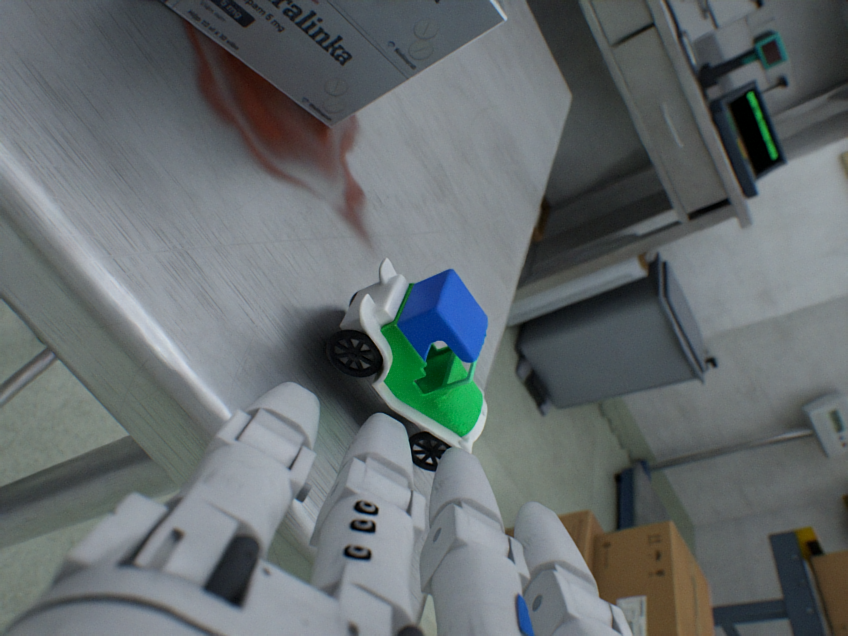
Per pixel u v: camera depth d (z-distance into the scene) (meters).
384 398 0.207
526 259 2.207
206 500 0.077
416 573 0.209
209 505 0.076
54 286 0.149
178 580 0.055
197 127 0.193
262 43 0.215
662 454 3.087
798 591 1.963
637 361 2.235
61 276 0.148
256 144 0.214
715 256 2.314
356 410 0.211
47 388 0.947
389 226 0.269
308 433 0.114
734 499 3.123
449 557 0.108
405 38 0.221
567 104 0.643
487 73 0.455
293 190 0.222
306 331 0.203
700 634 1.524
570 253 2.440
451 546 0.109
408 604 0.082
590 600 0.116
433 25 0.217
